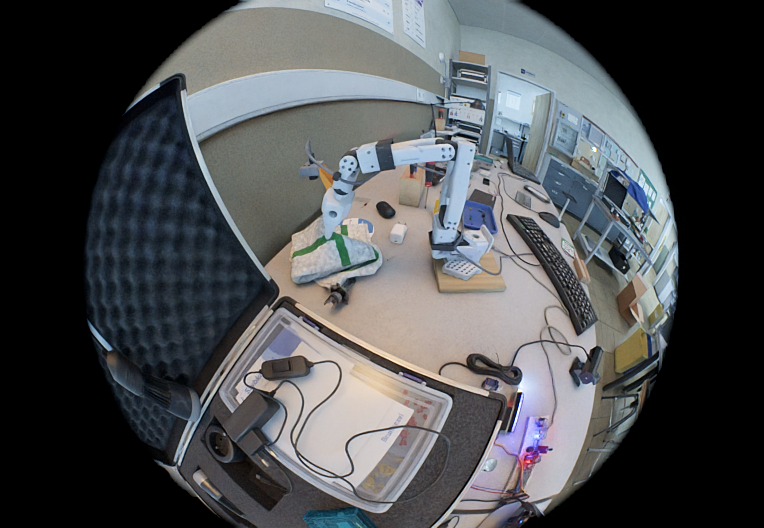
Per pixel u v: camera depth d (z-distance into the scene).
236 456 0.085
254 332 0.203
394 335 0.300
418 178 0.505
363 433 0.121
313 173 0.267
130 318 0.052
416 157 0.213
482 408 0.141
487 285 0.341
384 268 0.398
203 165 0.103
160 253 0.097
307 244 0.382
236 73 0.141
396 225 0.447
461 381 0.238
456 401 0.152
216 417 0.114
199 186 0.124
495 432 0.115
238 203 0.335
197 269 0.150
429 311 0.327
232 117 0.187
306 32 0.169
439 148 0.199
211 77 0.099
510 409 0.176
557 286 0.324
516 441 0.144
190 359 0.139
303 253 0.375
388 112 0.711
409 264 0.404
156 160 0.060
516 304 0.321
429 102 0.958
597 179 1.368
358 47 0.334
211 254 0.159
